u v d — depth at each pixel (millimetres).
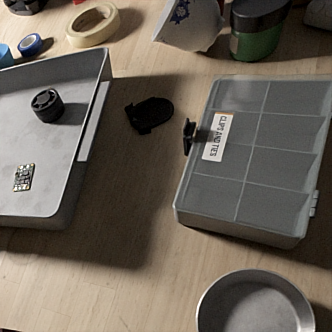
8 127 494
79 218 383
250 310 263
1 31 637
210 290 274
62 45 517
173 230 327
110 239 356
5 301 393
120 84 424
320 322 243
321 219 264
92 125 352
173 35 348
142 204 352
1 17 663
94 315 338
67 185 342
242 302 268
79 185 378
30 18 602
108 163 389
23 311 378
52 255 384
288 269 266
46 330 357
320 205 268
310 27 324
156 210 342
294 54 322
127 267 338
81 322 342
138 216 350
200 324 271
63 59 426
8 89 516
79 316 345
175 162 349
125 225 354
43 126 458
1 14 669
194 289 300
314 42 316
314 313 247
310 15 313
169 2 366
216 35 344
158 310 310
